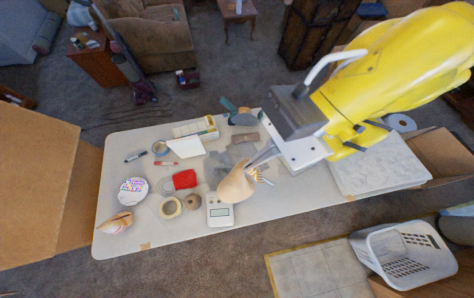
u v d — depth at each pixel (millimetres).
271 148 283
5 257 424
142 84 1755
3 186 462
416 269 1083
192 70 2228
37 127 580
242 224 707
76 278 1209
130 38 1568
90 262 1252
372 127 459
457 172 1064
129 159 828
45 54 2388
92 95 2029
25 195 495
